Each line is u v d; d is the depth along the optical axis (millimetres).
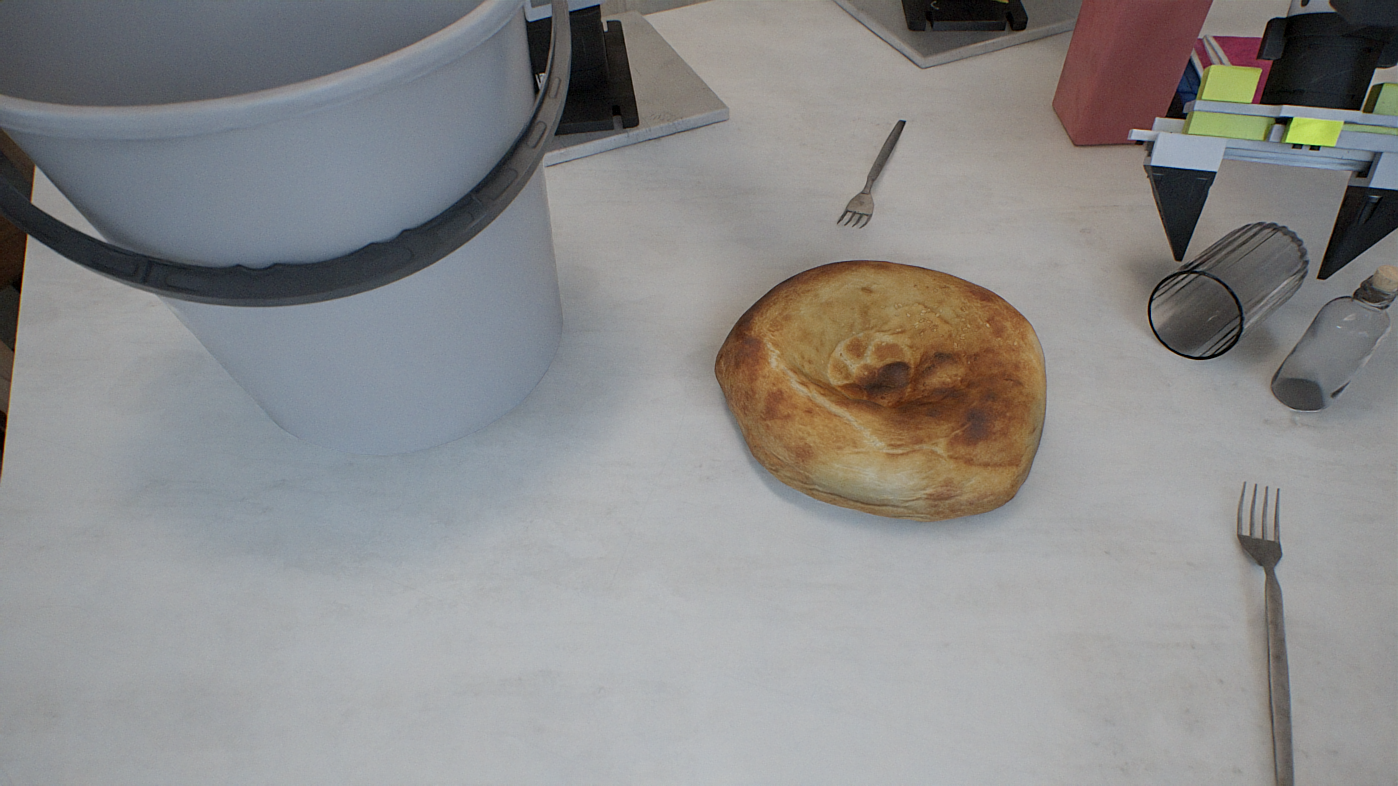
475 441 528
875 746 402
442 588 461
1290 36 494
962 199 689
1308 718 408
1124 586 456
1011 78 817
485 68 381
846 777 393
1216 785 388
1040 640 436
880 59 846
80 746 407
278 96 314
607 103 752
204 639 443
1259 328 585
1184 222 555
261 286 375
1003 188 698
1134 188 696
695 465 514
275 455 523
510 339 498
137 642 442
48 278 638
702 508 493
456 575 466
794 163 726
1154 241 650
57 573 470
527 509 494
